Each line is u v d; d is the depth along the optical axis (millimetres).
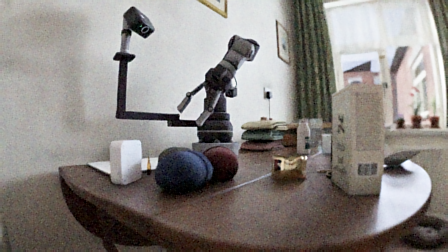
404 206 192
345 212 203
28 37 409
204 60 979
